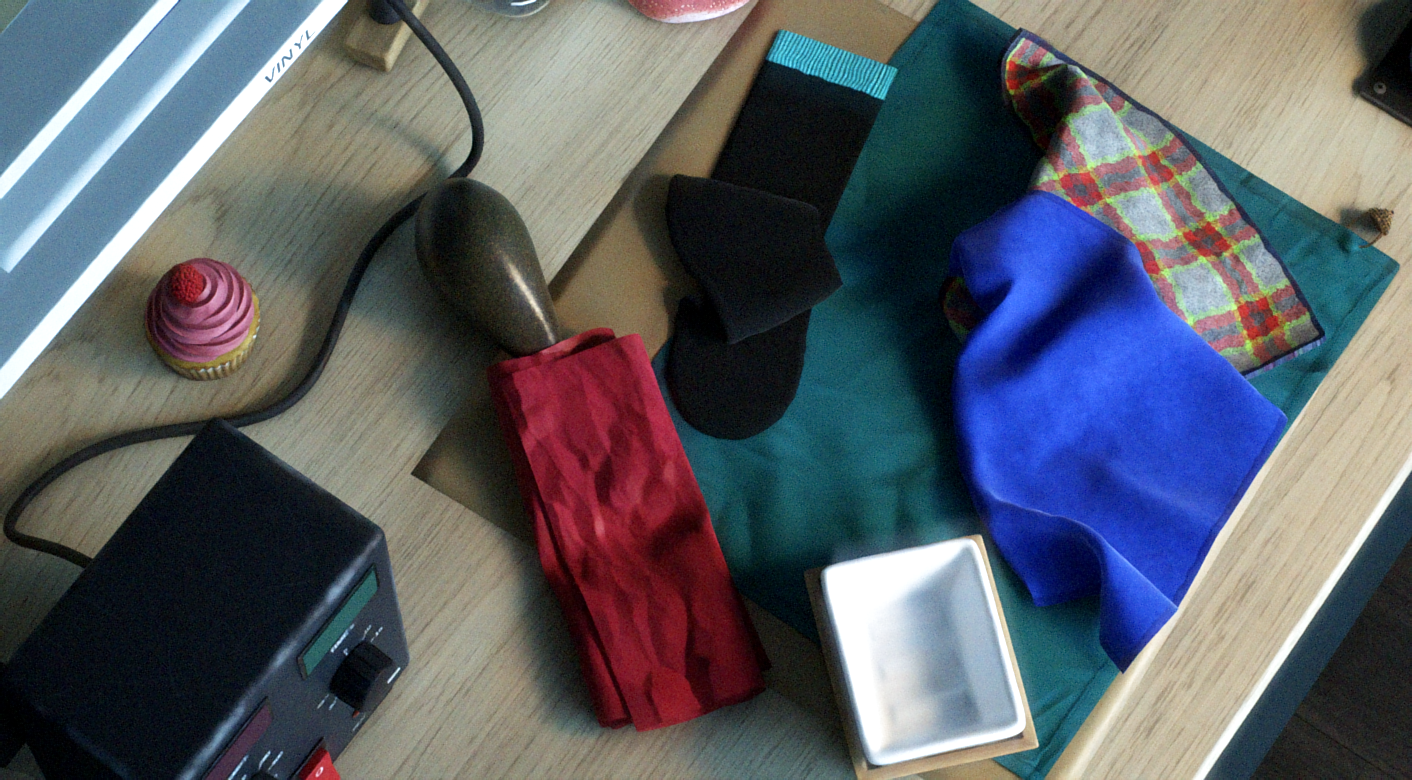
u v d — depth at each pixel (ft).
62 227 4.411
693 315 6.400
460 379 6.355
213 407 6.329
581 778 6.031
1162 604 6.087
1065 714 6.080
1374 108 6.609
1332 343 6.389
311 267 6.452
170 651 5.392
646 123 6.584
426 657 6.125
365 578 5.501
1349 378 6.364
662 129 6.579
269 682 5.391
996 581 6.187
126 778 5.312
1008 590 6.180
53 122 4.076
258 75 4.509
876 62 6.631
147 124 4.475
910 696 6.013
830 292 6.389
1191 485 6.262
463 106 6.599
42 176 4.441
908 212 6.501
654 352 6.379
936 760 5.915
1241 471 6.274
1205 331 6.345
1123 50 6.659
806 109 6.589
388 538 6.221
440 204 6.260
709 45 6.658
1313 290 6.436
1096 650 6.132
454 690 6.099
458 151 6.557
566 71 6.632
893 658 6.042
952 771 6.038
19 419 6.317
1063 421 6.293
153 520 5.486
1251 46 6.665
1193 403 6.313
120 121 4.476
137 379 6.353
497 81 6.622
